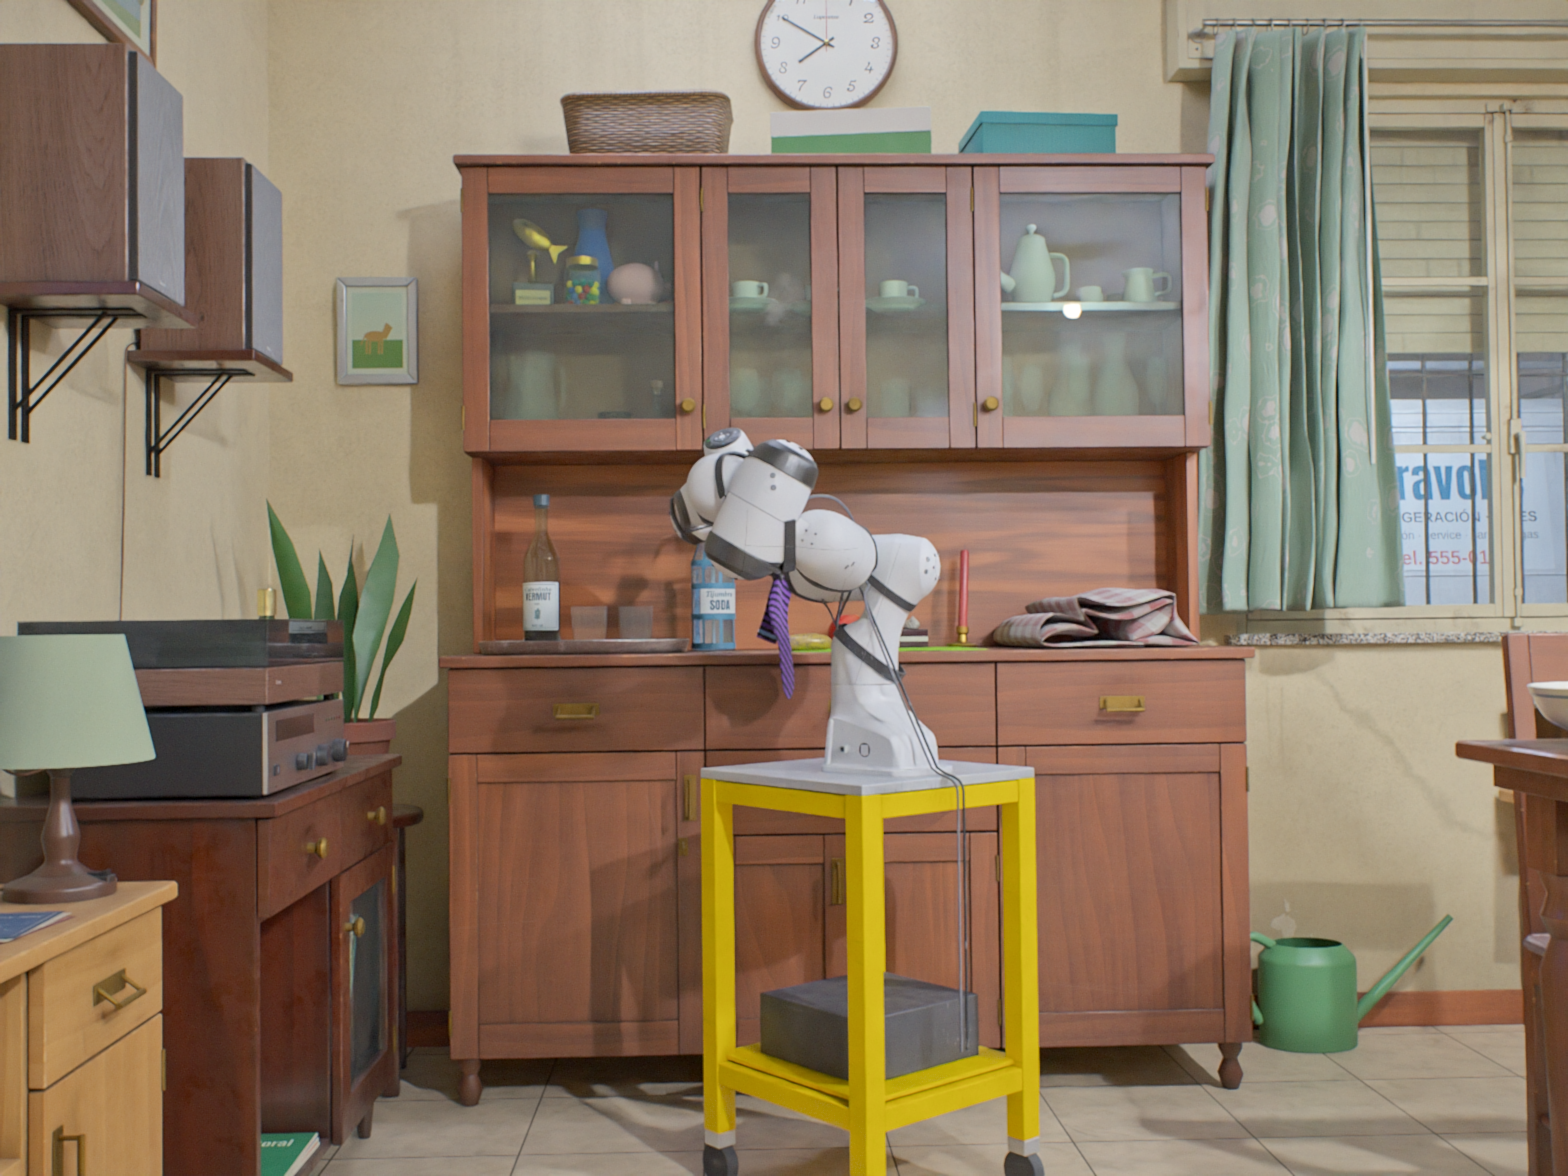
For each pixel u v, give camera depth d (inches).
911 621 133.53
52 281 83.25
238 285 104.61
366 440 135.98
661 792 117.59
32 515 89.39
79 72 84.23
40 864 81.87
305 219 136.22
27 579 88.66
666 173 125.96
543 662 116.66
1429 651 138.83
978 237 126.72
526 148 137.04
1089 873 118.58
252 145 132.08
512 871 117.07
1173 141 139.06
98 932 66.04
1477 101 141.32
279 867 84.02
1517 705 93.66
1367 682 138.57
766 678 117.80
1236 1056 119.77
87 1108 66.12
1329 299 130.81
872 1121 89.20
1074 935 118.43
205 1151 81.83
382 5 136.88
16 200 83.96
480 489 128.39
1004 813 99.08
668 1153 106.65
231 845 82.24
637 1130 111.62
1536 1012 91.45
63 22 94.33
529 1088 122.15
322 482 135.76
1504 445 140.37
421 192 136.63
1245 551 131.60
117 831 82.05
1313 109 131.81
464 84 136.97
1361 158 134.44
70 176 84.09
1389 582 130.84
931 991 100.21
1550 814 80.18
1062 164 126.84
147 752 72.06
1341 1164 102.97
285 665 88.41
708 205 126.01
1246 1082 121.56
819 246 126.25
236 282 104.61
